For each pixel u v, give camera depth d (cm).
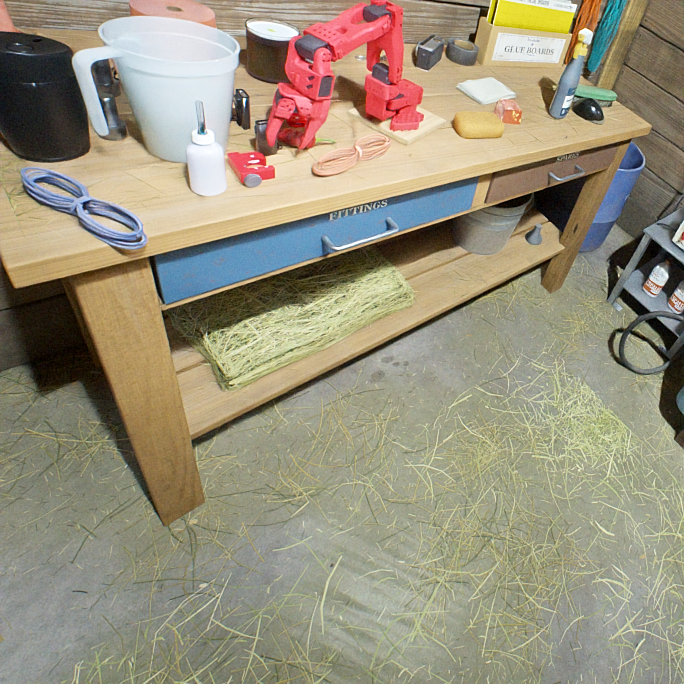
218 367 95.9
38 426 99.5
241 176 66.0
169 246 57.5
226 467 106.3
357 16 72.9
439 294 137.5
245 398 96.7
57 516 90.4
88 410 104.8
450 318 162.3
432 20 131.3
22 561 84.5
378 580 101.1
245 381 96.1
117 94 70.5
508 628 103.2
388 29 74.5
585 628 108.5
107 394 108.4
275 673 85.5
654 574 123.3
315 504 107.2
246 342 100.1
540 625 105.8
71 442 99.5
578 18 173.4
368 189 76.5
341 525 105.7
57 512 90.8
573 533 123.5
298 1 102.7
